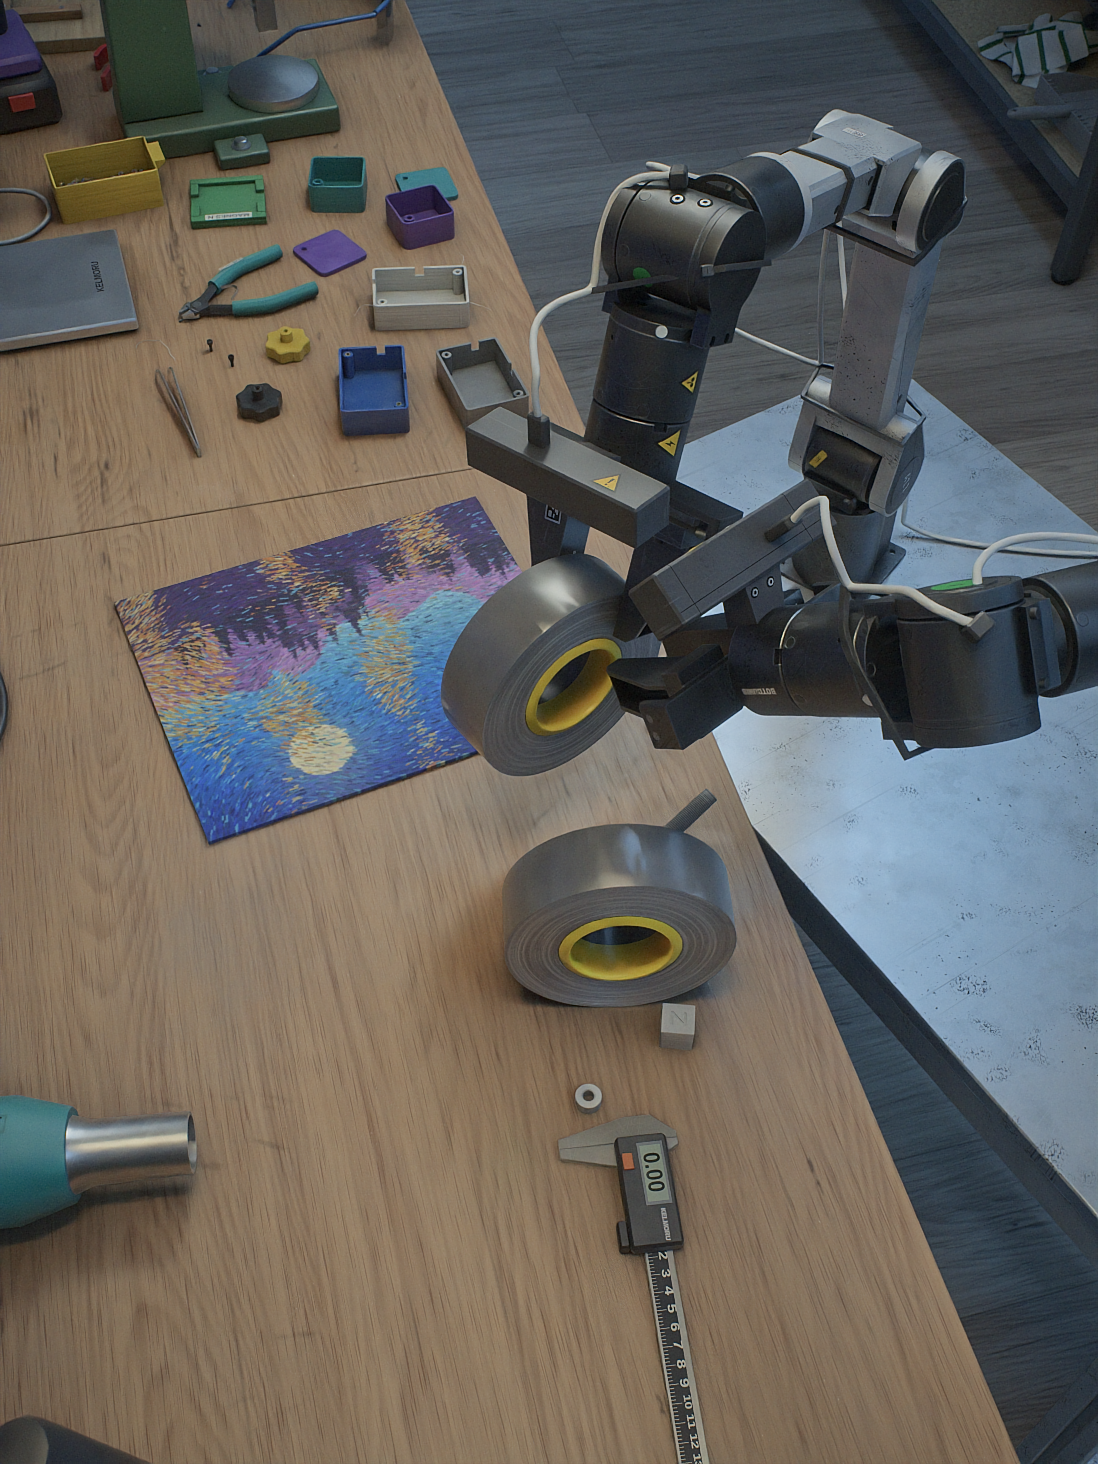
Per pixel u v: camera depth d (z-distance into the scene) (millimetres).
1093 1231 1045
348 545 1247
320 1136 948
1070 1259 1834
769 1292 896
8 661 1171
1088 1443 1175
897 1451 845
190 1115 912
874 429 1233
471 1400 856
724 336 870
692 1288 896
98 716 1141
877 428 1231
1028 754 1265
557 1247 909
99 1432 842
